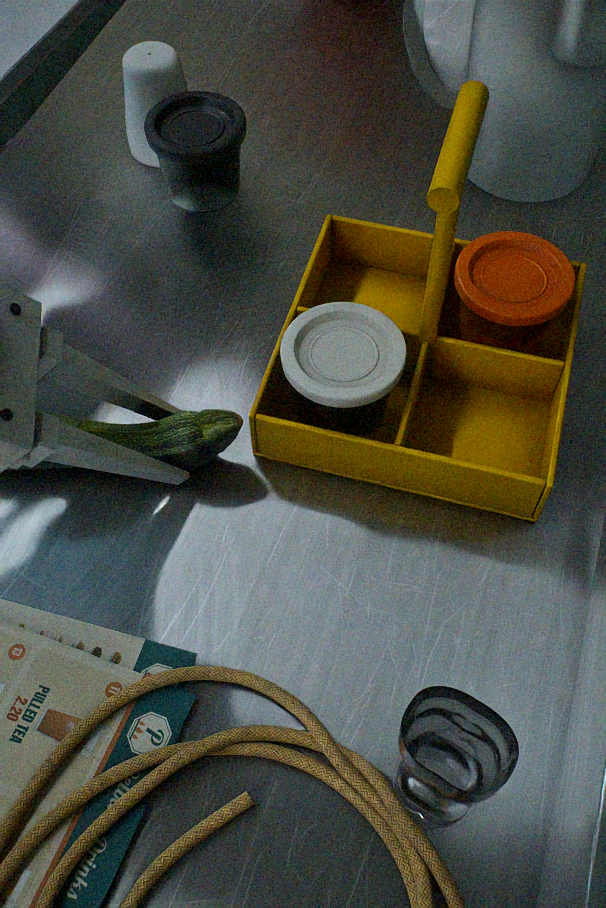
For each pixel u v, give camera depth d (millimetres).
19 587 479
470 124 405
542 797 417
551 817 410
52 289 600
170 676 440
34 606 473
